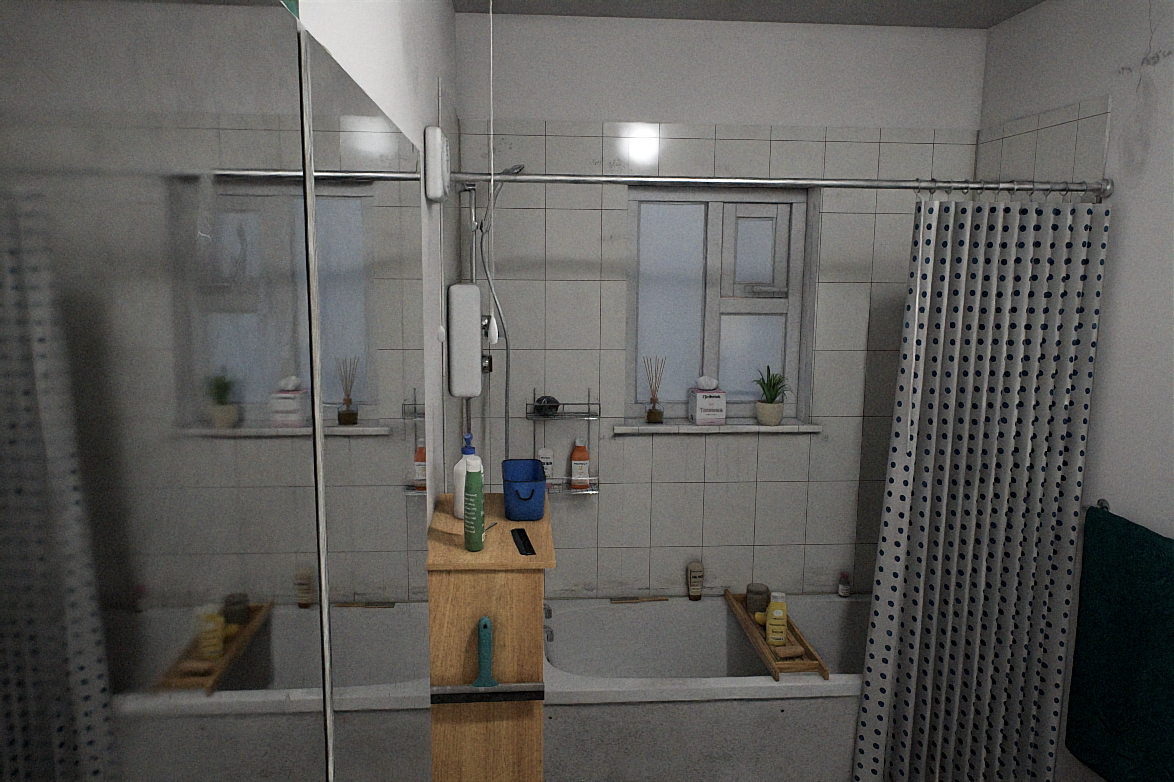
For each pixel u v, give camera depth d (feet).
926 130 10.056
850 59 9.893
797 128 9.941
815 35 9.823
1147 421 7.429
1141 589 7.121
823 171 10.039
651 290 10.633
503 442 10.243
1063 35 8.565
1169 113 7.172
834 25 9.822
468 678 5.966
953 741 8.444
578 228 9.927
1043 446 8.035
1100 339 8.028
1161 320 7.265
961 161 10.143
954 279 7.787
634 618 10.470
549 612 9.694
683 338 10.755
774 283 10.710
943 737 8.573
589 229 9.938
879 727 8.426
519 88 9.668
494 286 9.956
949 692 8.468
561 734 8.455
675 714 8.514
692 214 10.529
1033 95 9.066
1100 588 7.613
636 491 10.459
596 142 9.795
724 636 10.585
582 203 9.887
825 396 10.456
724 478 10.518
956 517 8.086
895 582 8.172
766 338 10.834
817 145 9.988
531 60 9.632
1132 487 7.612
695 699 8.463
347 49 3.510
